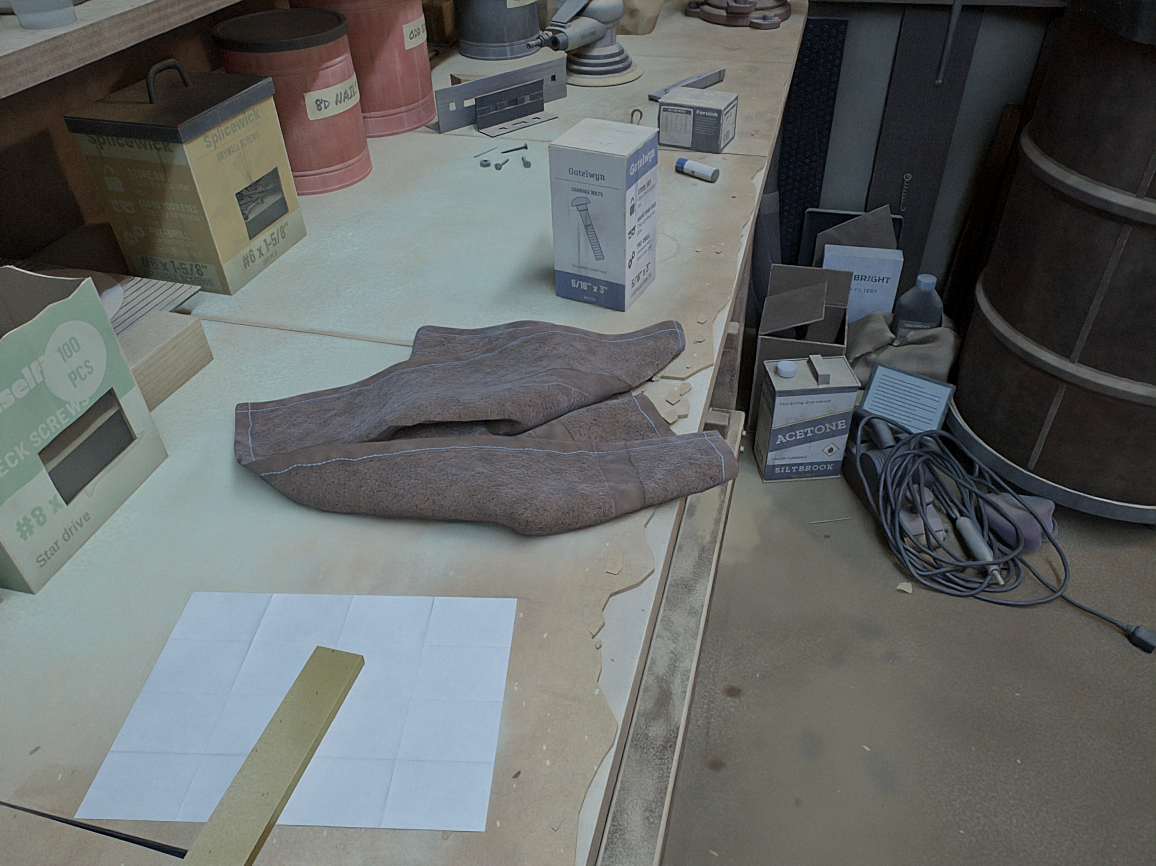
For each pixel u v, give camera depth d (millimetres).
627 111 1066
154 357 594
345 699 412
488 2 1206
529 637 439
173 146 649
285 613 455
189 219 689
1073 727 1338
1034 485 1617
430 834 361
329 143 868
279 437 566
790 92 1866
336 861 353
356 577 475
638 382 595
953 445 1874
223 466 552
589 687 415
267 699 414
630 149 617
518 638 439
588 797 375
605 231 652
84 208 845
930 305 1828
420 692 414
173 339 607
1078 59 1327
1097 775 1276
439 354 623
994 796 1255
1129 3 1186
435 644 436
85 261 785
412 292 723
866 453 1658
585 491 497
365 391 602
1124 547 1628
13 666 435
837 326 1881
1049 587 1535
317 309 705
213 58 991
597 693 412
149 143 654
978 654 1447
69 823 371
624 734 418
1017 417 1609
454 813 367
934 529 1601
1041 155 1434
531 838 359
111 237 823
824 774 1287
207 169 675
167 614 458
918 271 2037
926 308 1832
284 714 399
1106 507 1560
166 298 682
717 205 844
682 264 750
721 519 1320
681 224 812
